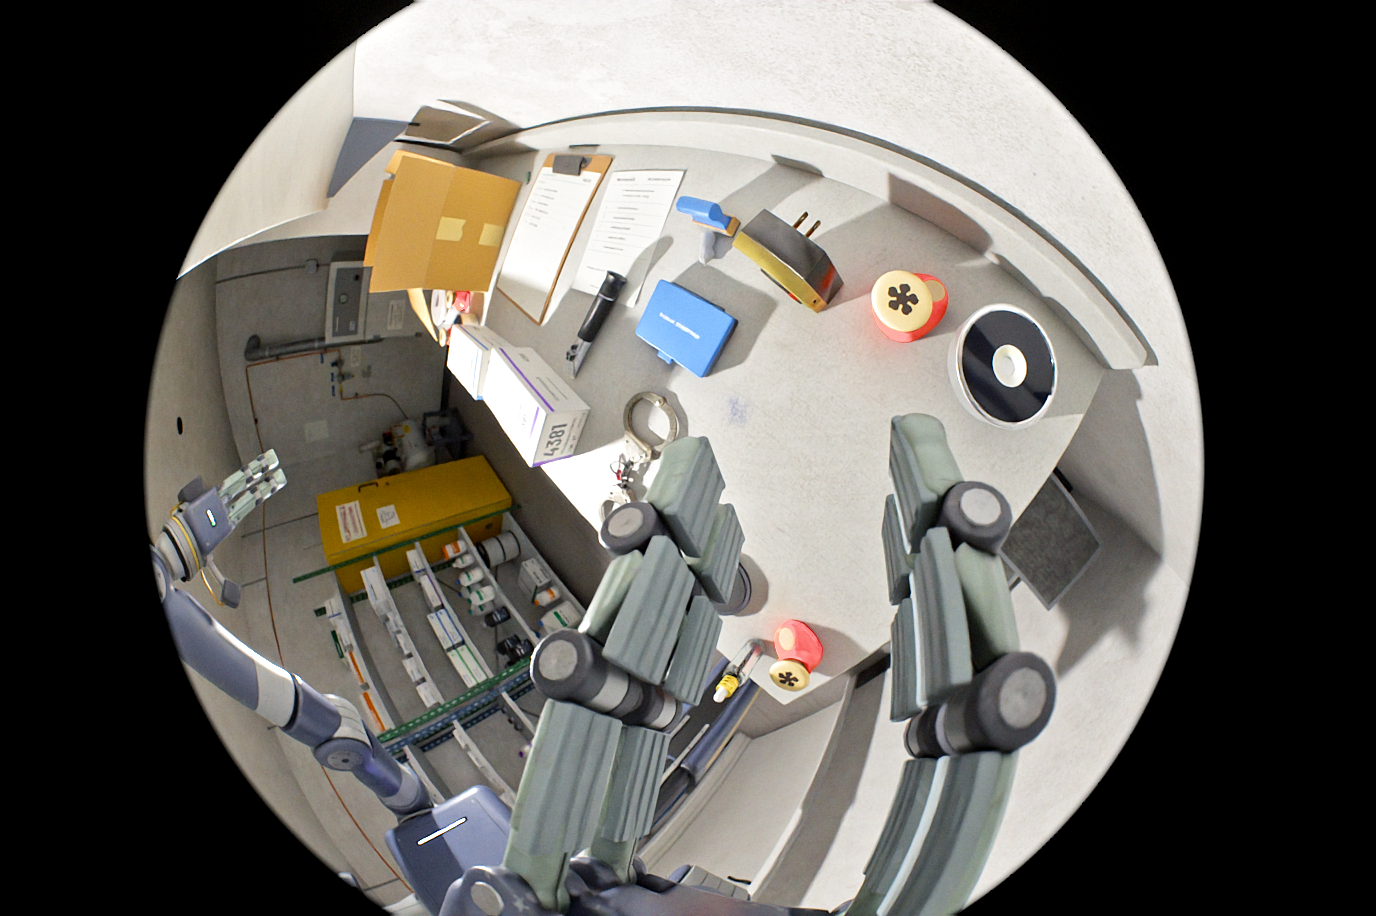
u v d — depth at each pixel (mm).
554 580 2183
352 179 373
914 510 53
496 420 2531
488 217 508
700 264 340
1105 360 102
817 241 262
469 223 486
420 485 2143
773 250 209
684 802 1225
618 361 439
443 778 1035
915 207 185
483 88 204
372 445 2414
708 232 313
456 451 2982
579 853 323
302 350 1369
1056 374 133
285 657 870
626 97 232
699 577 93
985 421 191
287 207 98
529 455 472
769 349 320
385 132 266
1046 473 174
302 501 1732
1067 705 186
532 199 485
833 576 326
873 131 142
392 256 384
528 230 505
